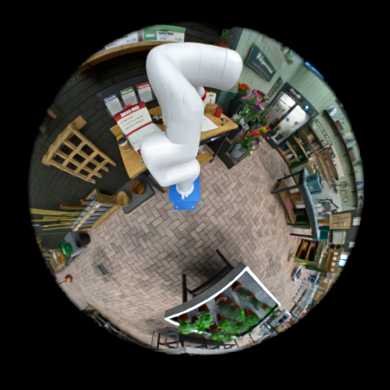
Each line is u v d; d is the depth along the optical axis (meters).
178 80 0.059
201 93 0.219
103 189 0.824
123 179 1.029
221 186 1.510
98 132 0.354
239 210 1.442
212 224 1.307
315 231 0.735
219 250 1.199
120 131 0.493
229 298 0.400
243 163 1.764
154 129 0.544
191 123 0.121
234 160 1.405
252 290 0.452
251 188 1.616
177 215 1.264
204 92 0.222
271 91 0.865
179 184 0.377
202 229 1.264
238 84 0.582
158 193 1.307
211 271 1.071
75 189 0.427
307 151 1.413
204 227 1.277
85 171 0.455
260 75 0.469
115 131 0.457
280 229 1.481
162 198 1.298
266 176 1.810
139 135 0.489
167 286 0.878
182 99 0.082
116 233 0.994
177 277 0.966
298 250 1.392
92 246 0.772
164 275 0.944
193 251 1.144
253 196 1.574
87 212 0.587
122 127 0.360
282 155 2.377
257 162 1.877
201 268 1.071
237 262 1.166
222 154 1.525
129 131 0.410
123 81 0.194
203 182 1.477
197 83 0.091
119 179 0.962
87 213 0.584
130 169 0.455
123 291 0.631
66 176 0.276
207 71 0.063
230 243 1.255
